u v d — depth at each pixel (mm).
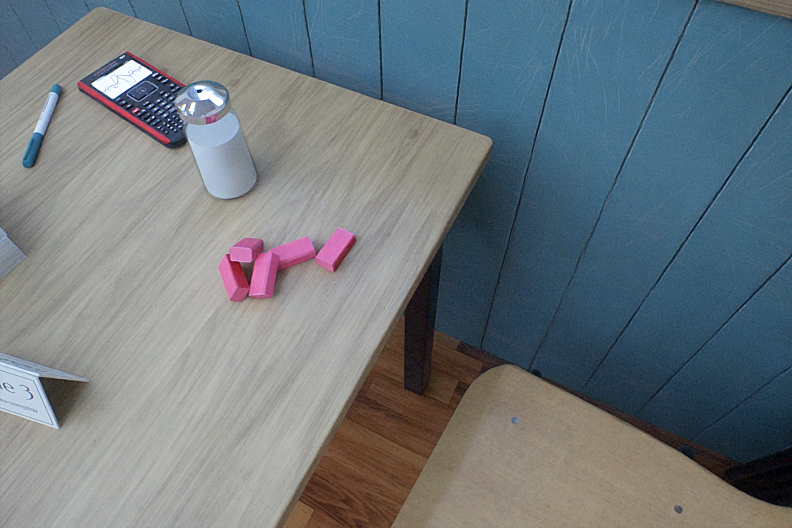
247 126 749
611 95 707
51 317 599
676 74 649
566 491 775
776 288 818
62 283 621
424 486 800
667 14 605
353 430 1277
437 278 951
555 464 794
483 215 993
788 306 834
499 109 802
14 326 593
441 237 657
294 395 550
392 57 819
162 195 687
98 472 513
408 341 1116
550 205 900
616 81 689
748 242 780
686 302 926
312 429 532
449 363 1361
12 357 563
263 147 728
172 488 505
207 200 682
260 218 666
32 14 1164
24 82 802
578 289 1028
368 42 819
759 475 1052
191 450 522
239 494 501
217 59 824
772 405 1026
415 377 1241
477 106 816
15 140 740
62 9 1102
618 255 915
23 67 819
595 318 1071
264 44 920
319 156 719
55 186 697
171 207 677
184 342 581
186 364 568
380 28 796
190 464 516
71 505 498
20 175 707
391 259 633
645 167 764
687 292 907
